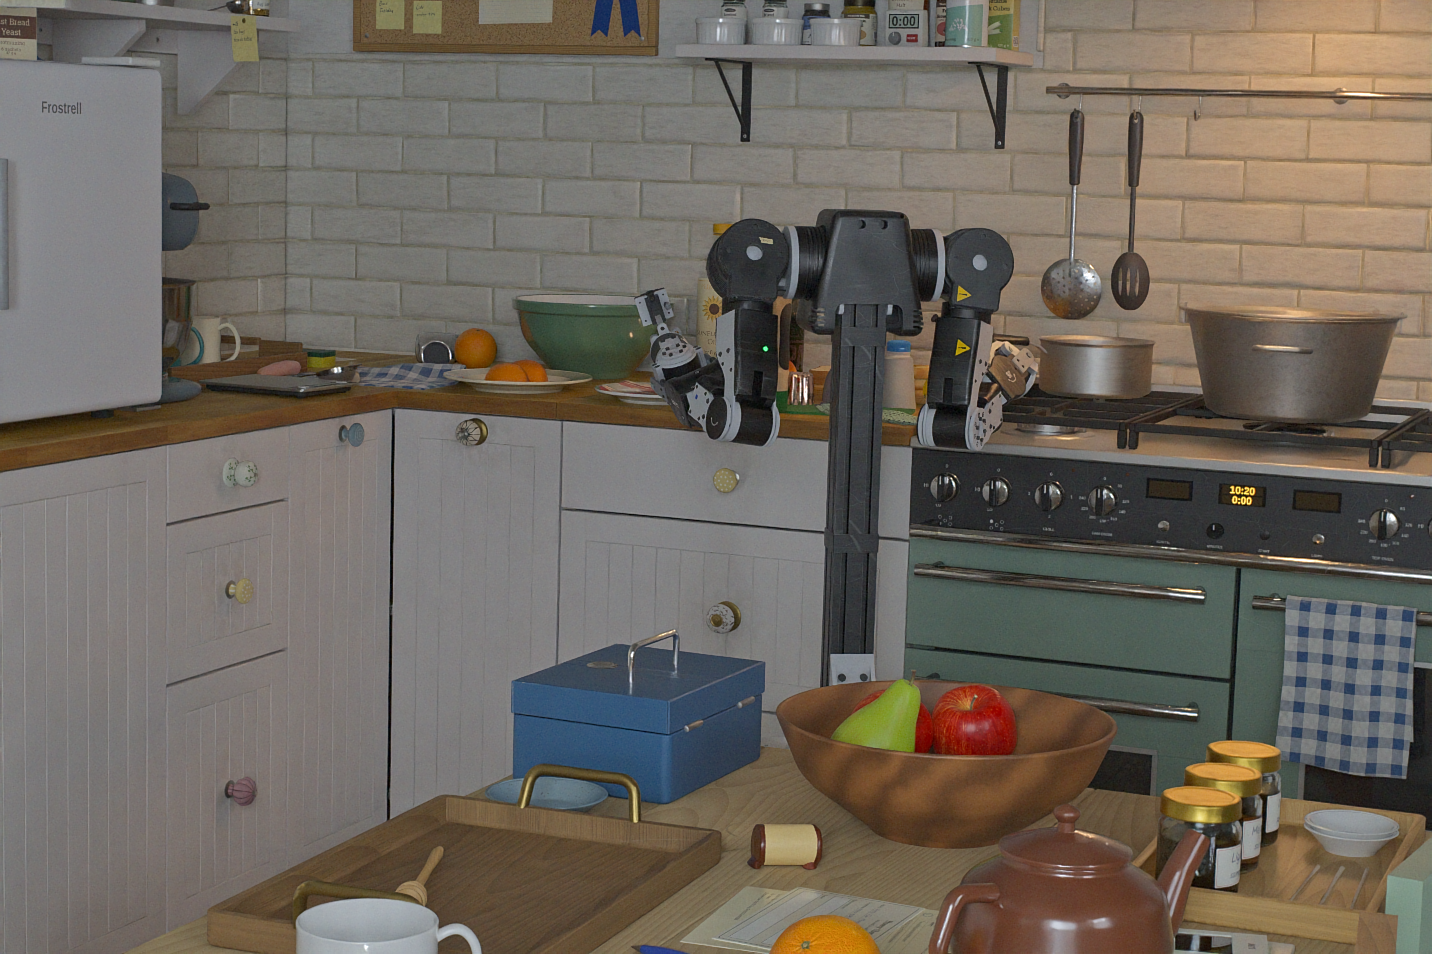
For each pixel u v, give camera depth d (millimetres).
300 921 1573
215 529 3731
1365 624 3483
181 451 3637
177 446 3627
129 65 3525
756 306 3336
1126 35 4217
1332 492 3547
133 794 3594
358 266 4849
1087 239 4282
